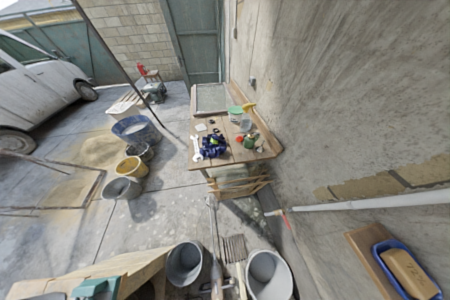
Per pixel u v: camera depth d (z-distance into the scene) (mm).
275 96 625
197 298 778
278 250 943
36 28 2358
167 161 1634
